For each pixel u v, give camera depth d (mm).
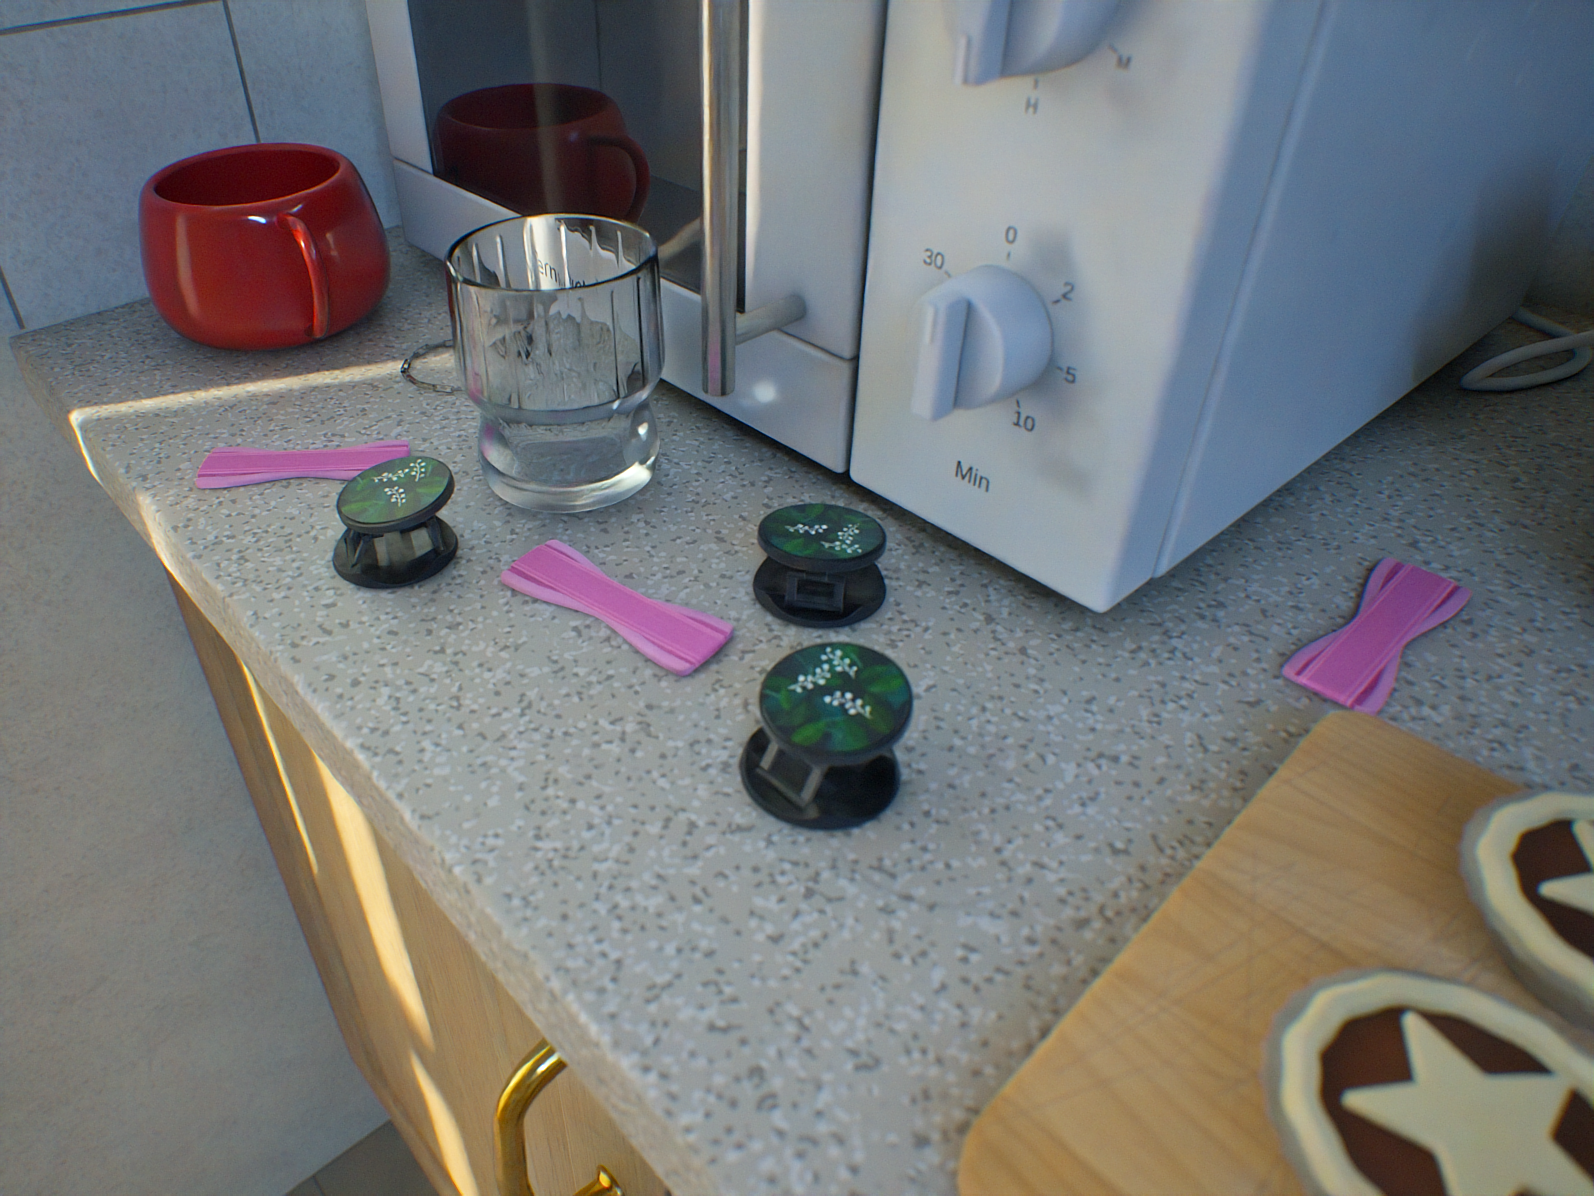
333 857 658
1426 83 322
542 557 409
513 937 287
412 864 339
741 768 326
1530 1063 213
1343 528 415
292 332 544
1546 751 324
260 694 622
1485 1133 199
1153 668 358
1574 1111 205
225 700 728
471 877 301
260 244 519
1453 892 266
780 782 317
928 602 388
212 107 602
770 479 453
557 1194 574
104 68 561
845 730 303
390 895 569
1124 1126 224
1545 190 455
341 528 434
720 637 371
